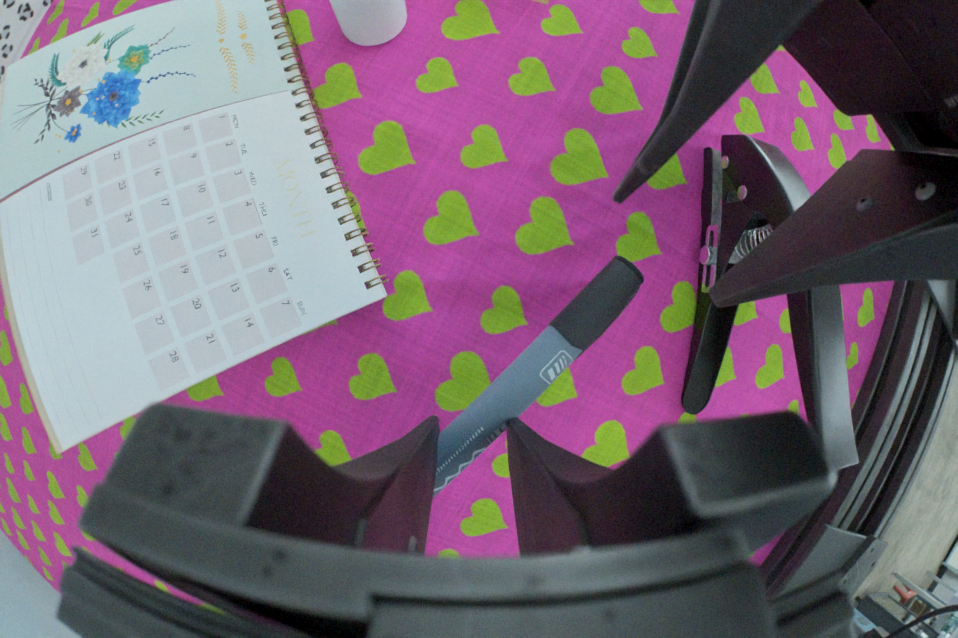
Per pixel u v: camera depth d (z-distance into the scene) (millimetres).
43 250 102
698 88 67
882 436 197
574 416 213
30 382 98
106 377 116
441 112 193
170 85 137
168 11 133
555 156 200
